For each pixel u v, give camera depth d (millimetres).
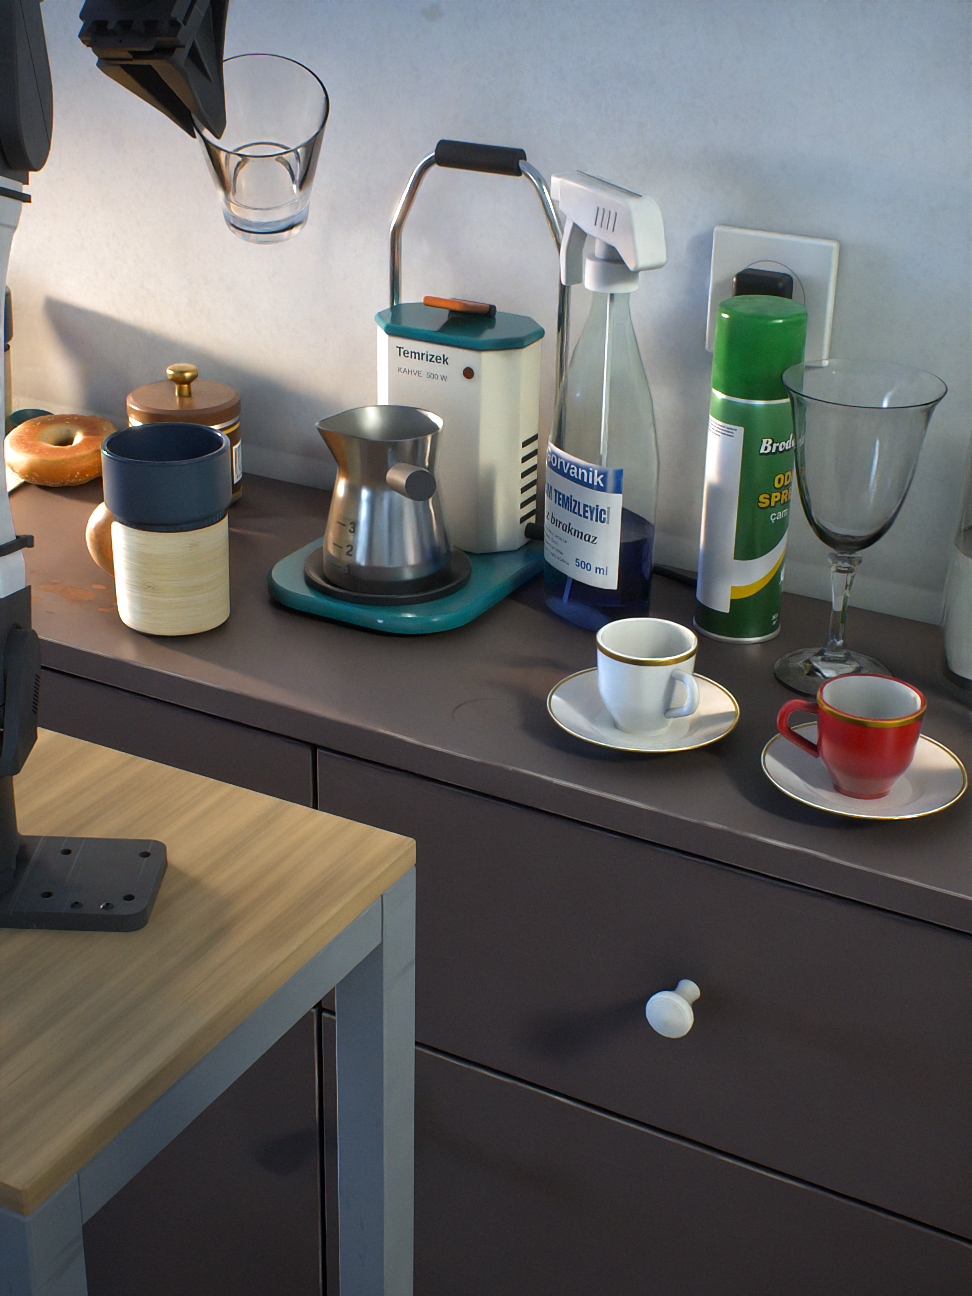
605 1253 1188
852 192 1200
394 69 1324
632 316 1305
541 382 1358
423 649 1220
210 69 1204
